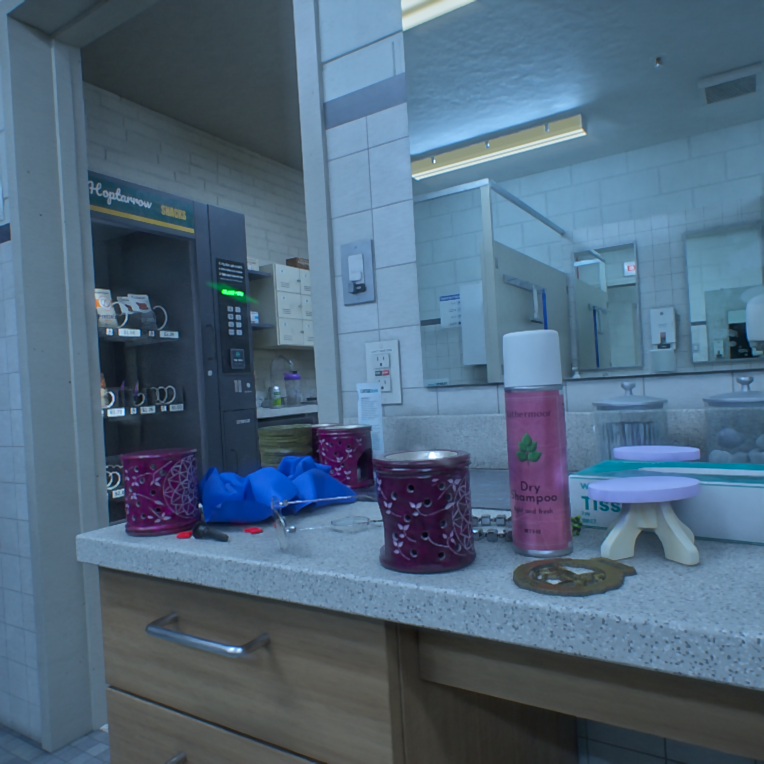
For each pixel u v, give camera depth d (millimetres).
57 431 1788
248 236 3886
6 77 1733
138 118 3218
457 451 508
